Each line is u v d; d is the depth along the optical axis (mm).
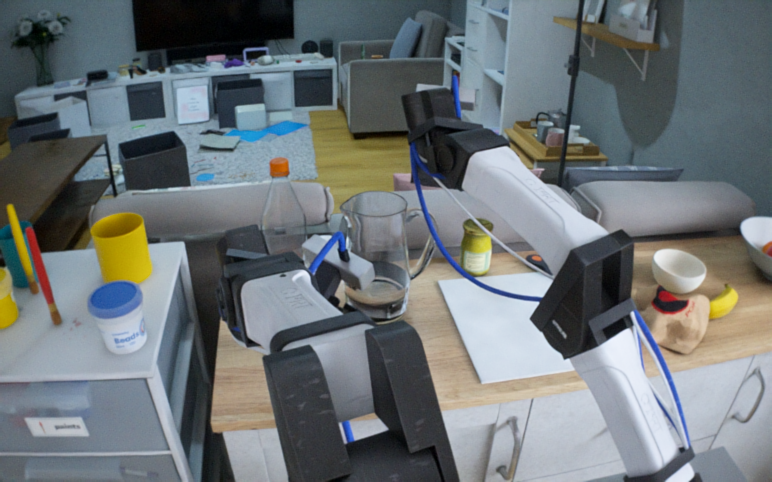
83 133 4292
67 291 936
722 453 802
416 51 4363
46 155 2798
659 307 964
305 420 306
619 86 2520
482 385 896
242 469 882
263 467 887
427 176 783
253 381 887
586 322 591
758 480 1324
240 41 4805
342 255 653
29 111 4350
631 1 2187
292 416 304
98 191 3049
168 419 836
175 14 4556
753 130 1695
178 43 4693
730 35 1727
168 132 3412
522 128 2919
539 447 990
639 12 2133
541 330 643
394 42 4475
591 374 618
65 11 4350
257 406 840
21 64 4476
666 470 568
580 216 627
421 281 1151
